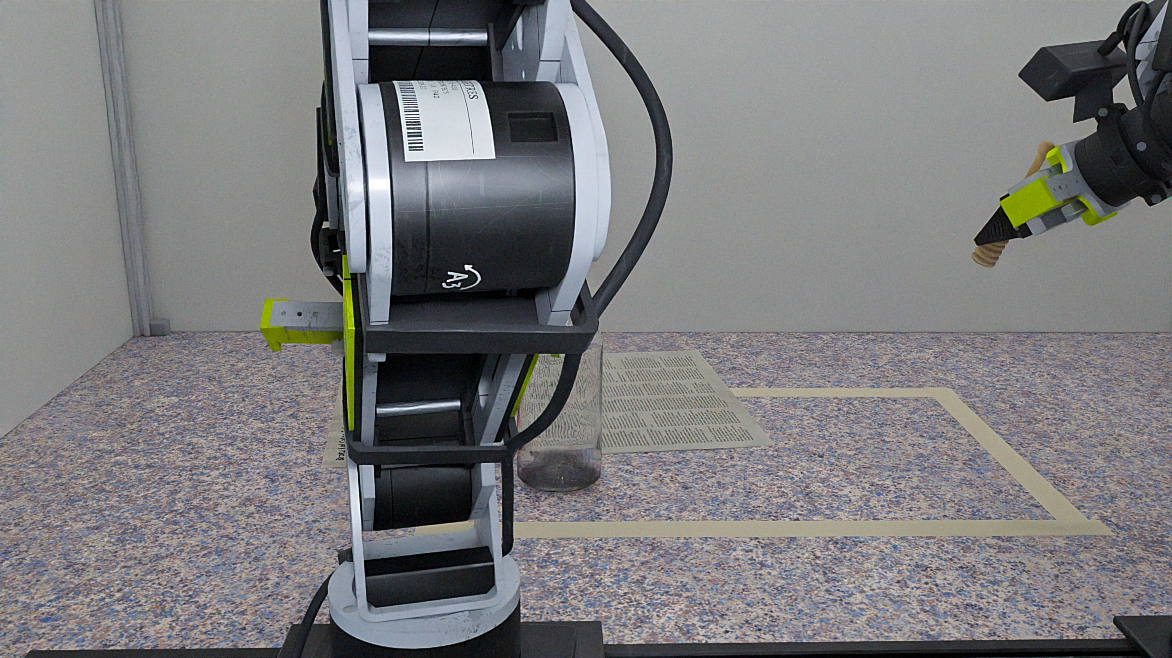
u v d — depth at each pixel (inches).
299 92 48.76
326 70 12.74
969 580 29.68
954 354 49.83
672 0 48.19
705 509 33.78
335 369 46.67
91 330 46.34
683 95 49.44
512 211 10.37
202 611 27.68
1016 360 49.05
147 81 48.37
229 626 27.02
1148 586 29.48
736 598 28.61
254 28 47.87
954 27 49.00
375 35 13.92
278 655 23.43
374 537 31.71
